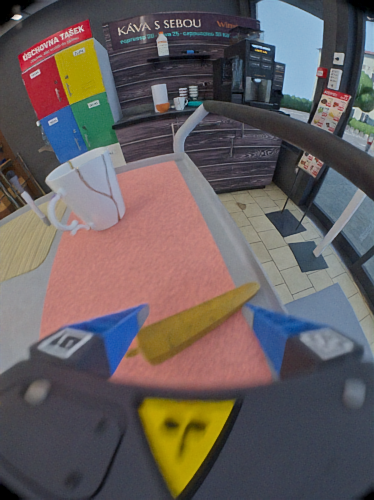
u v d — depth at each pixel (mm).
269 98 952
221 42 756
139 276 169
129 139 1024
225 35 689
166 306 148
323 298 940
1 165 1345
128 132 978
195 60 906
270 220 1426
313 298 952
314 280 1039
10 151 1428
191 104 1038
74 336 57
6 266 197
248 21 533
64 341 52
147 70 920
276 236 1315
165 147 1147
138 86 1031
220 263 172
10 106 918
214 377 109
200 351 122
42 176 2032
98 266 181
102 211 190
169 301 150
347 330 777
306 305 931
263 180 1595
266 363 110
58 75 512
